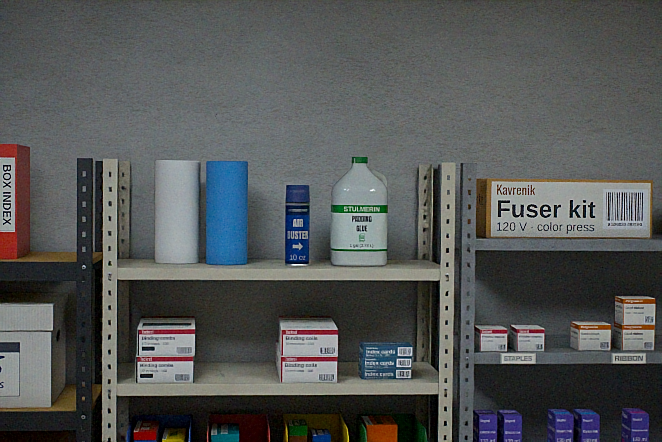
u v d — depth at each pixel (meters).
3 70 3.420
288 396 3.520
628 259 3.590
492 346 3.186
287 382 3.135
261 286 3.502
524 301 3.568
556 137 3.559
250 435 3.401
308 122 3.497
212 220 3.224
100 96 3.445
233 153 3.482
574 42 3.554
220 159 3.480
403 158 3.524
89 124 3.445
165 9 3.452
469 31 3.527
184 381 3.121
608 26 3.561
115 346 3.076
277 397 3.517
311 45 3.490
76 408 3.033
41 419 3.031
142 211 3.466
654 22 3.572
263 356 3.509
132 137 3.457
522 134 3.550
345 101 3.504
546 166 3.560
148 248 3.471
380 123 3.514
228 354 3.501
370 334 3.533
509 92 3.543
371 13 3.501
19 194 3.114
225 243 3.214
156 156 3.464
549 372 3.582
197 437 3.502
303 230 3.206
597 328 3.224
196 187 3.268
